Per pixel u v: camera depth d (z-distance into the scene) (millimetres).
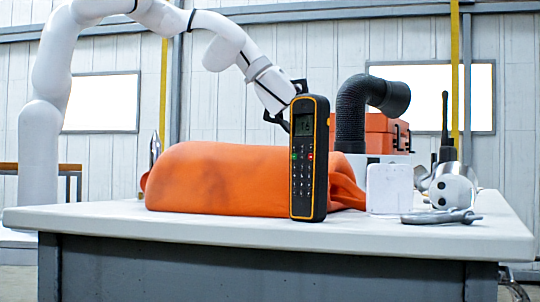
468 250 705
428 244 721
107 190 6653
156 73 6508
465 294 743
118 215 867
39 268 951
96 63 6764
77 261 939
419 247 724
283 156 923
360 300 795
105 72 6702
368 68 5758
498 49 5390
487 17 5430
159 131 6341
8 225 925
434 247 719
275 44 6078
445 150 1104
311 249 768
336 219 886
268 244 786
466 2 5392
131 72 6593
